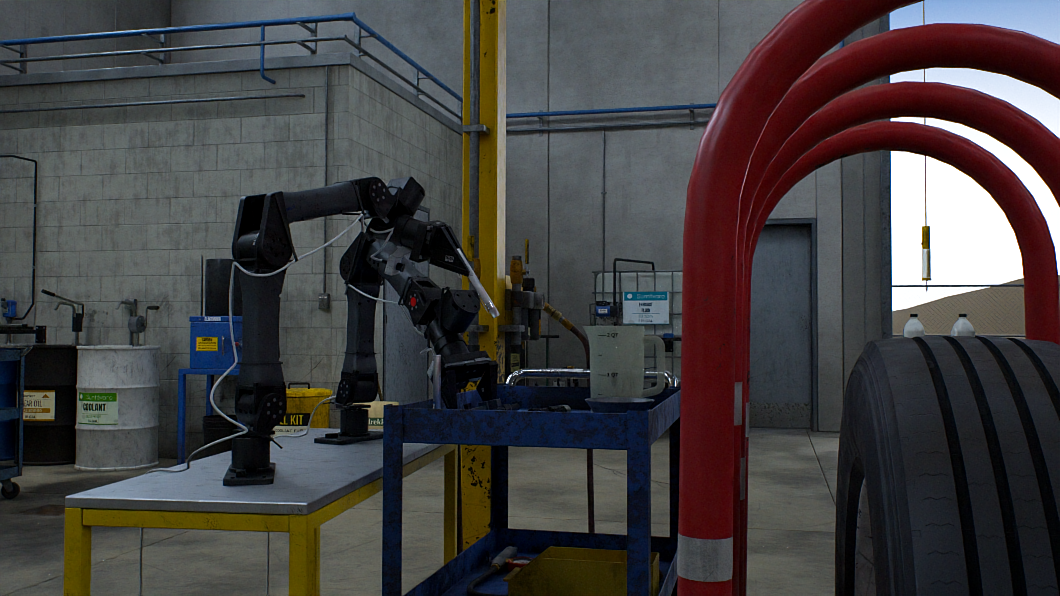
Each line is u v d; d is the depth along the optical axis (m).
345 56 7.394
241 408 1.620
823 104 1.313
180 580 3.966
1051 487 1.050
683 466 1.027
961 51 1.260
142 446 7.101
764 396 10.069
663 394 2.305
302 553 1.371
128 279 7.792
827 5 0.998
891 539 1.086
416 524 5.113
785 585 3.921
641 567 1.597
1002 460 1.085
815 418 9.796
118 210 7.834
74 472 6.900
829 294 9.814
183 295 7.672
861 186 9.776
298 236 7.458
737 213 1.031
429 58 10.896
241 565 4.219
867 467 1.223
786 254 10.064
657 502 5.787
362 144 7.645
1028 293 1.811
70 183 7.948
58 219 7.963
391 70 8.114
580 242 10.427
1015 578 1.003
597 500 5.847
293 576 1.371
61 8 9.881
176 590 3.815
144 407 7.121
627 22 10.386
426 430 1.695
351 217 7.437
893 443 1.151
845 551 1.725
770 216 9.974
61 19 9.881
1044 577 0.991
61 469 7.043
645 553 1.596
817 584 3.938
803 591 3.832
